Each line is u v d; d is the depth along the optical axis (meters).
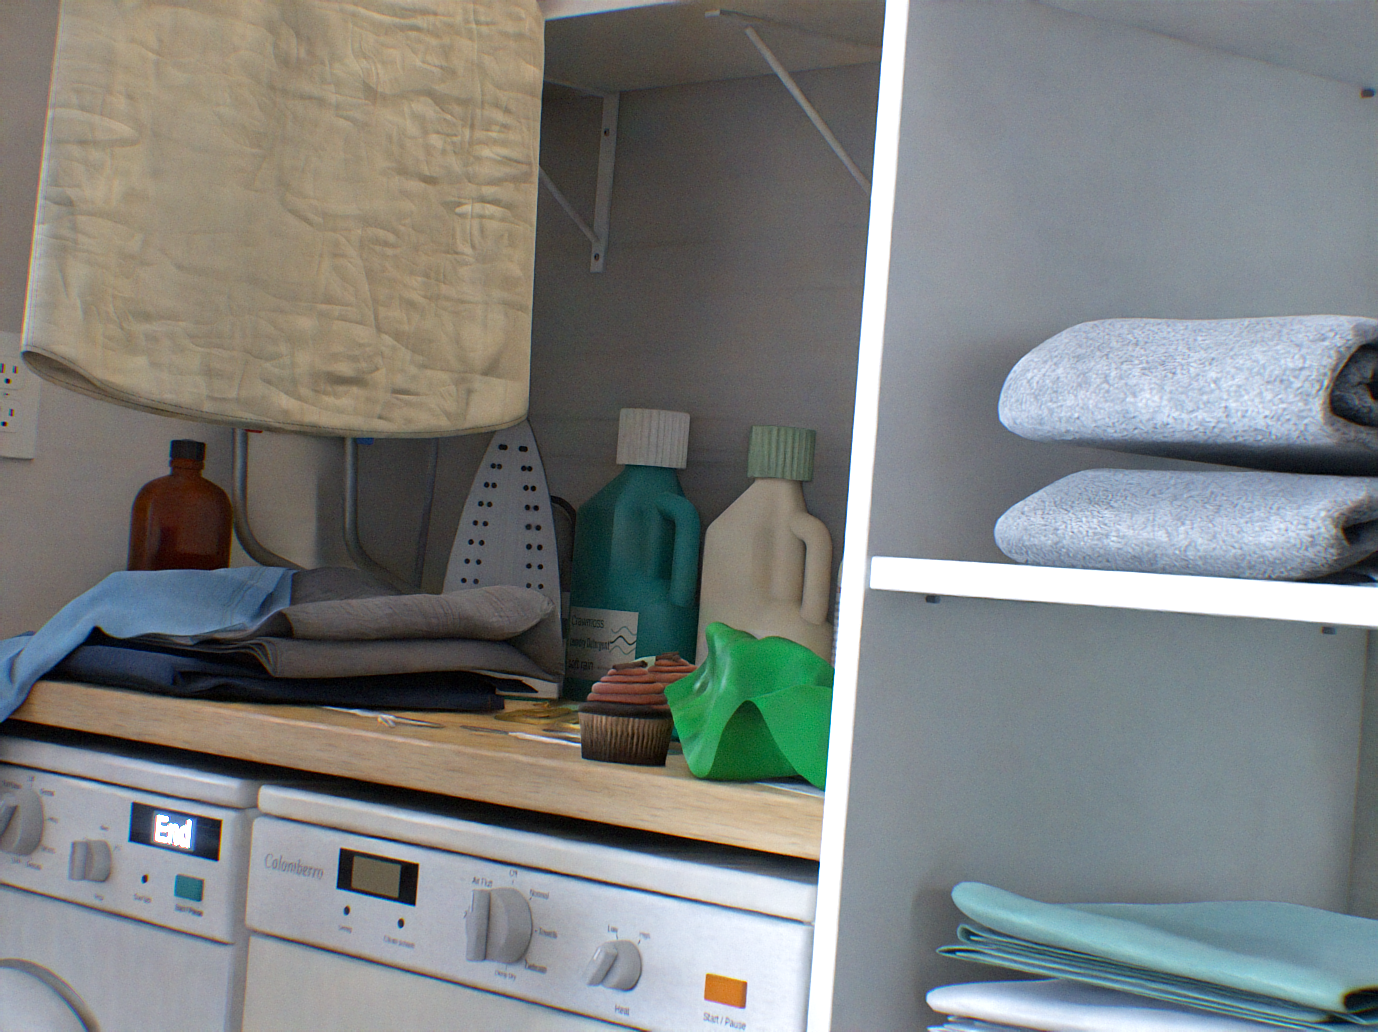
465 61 2.540
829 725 1.820
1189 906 1.805
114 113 2.333
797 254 2.858
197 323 2.388
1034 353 1.676
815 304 2.834
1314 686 1.936
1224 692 1.880
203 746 2.262
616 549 2.841
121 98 2.338
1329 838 1.951
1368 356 1.543
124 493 2.878
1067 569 1.574
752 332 2.898
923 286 1.704
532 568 2.792
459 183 2.542
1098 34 1.789
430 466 3.023
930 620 1.716
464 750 2.017
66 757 2.437
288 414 2.441
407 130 2.504
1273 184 1.895
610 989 1.898
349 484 2.974
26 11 2.797
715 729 1.870
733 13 2.605
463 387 2.553
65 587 2.842
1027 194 1.755
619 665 1.978
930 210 1.706
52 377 2.370
